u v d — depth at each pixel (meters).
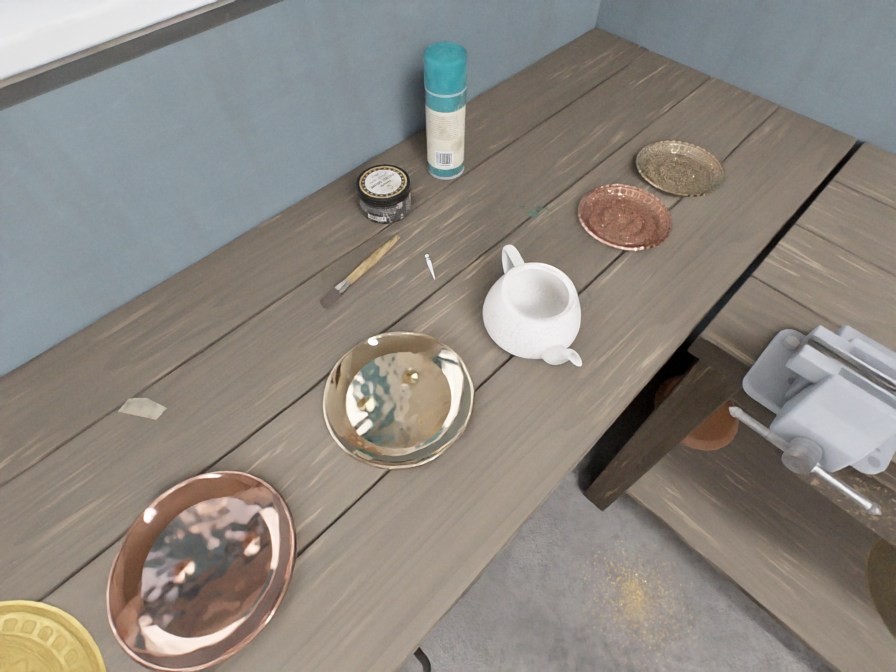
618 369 0.642
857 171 0.861
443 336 0.669
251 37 0.611
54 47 0.467
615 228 0.779
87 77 0.516
